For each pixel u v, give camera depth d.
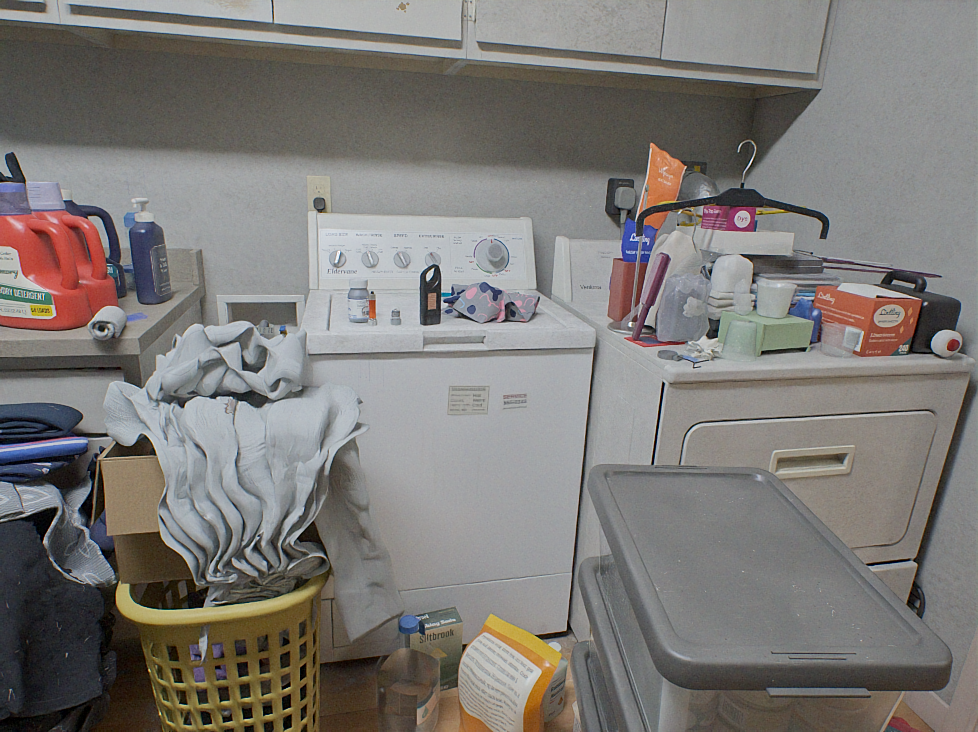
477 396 1.452
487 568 1.611
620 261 1.485
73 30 1.430
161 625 1.023
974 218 1.383
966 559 1.424
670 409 1.201
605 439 1.476
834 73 1.763
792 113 1.931
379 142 1.871
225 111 1.755
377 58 1.792
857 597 0.703
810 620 0.663
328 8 1.450
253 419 1.069
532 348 1.435
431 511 1.521
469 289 1.481
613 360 1.418
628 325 1.439
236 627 1.076
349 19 1.466
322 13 1.450
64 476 1.350
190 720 1.196
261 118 1.781
